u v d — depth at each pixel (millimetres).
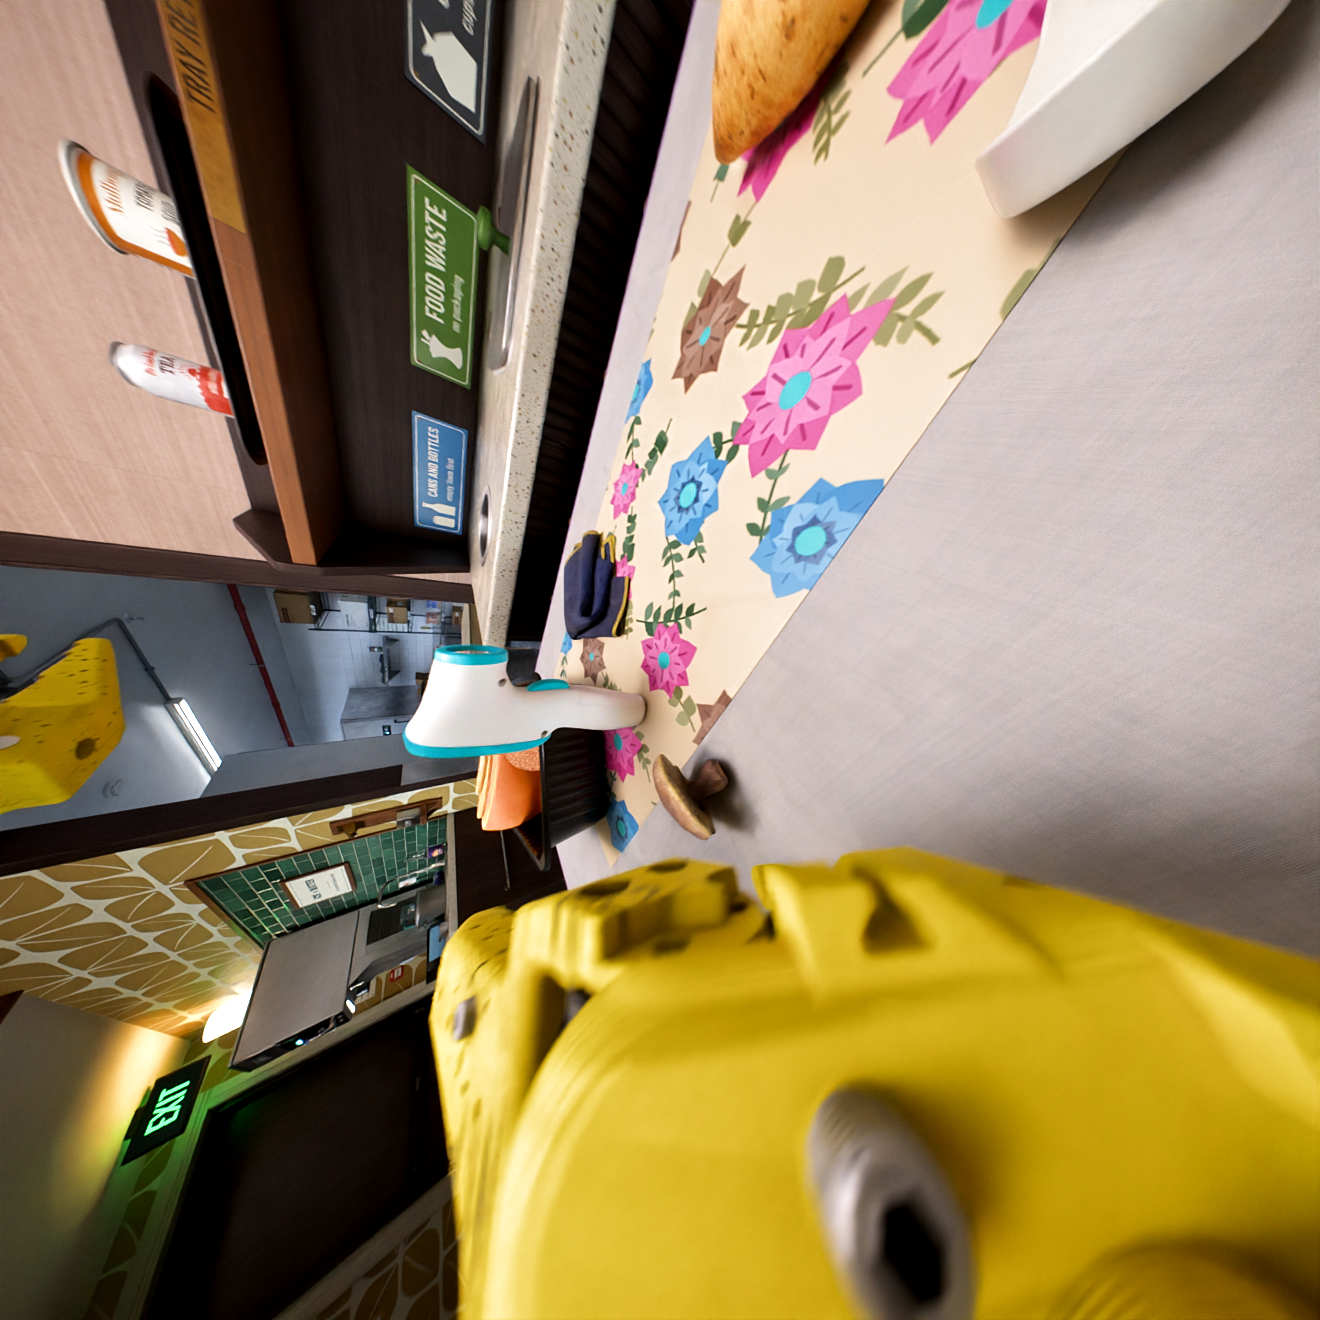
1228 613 67
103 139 425
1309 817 61
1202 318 70
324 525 620
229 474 658
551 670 456
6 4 363
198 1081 1905
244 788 1456
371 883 1914
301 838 1423
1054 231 87
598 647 325
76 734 122
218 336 399
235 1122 2156
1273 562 64
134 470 603
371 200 527
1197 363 71
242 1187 2001
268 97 396
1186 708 71
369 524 800
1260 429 65
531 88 294
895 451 116
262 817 1237
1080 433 83
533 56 319
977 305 99
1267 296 65
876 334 122
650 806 243
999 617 95
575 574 332
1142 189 76
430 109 501
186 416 591
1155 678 74
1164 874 73
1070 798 84
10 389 503
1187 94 59
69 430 547
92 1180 1555
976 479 99
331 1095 2347
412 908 1722
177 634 2308
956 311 103
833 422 135
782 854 152
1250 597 66
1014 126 67
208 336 539
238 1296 1774
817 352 141
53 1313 1401
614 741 293
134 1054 1766
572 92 263
